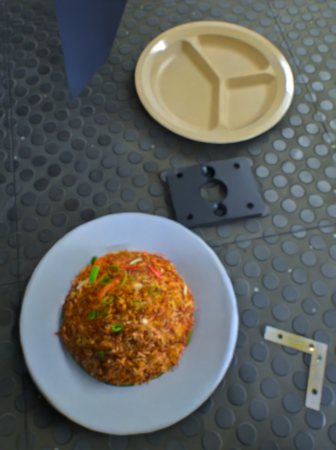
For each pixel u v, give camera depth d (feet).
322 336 1.607
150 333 1.429
